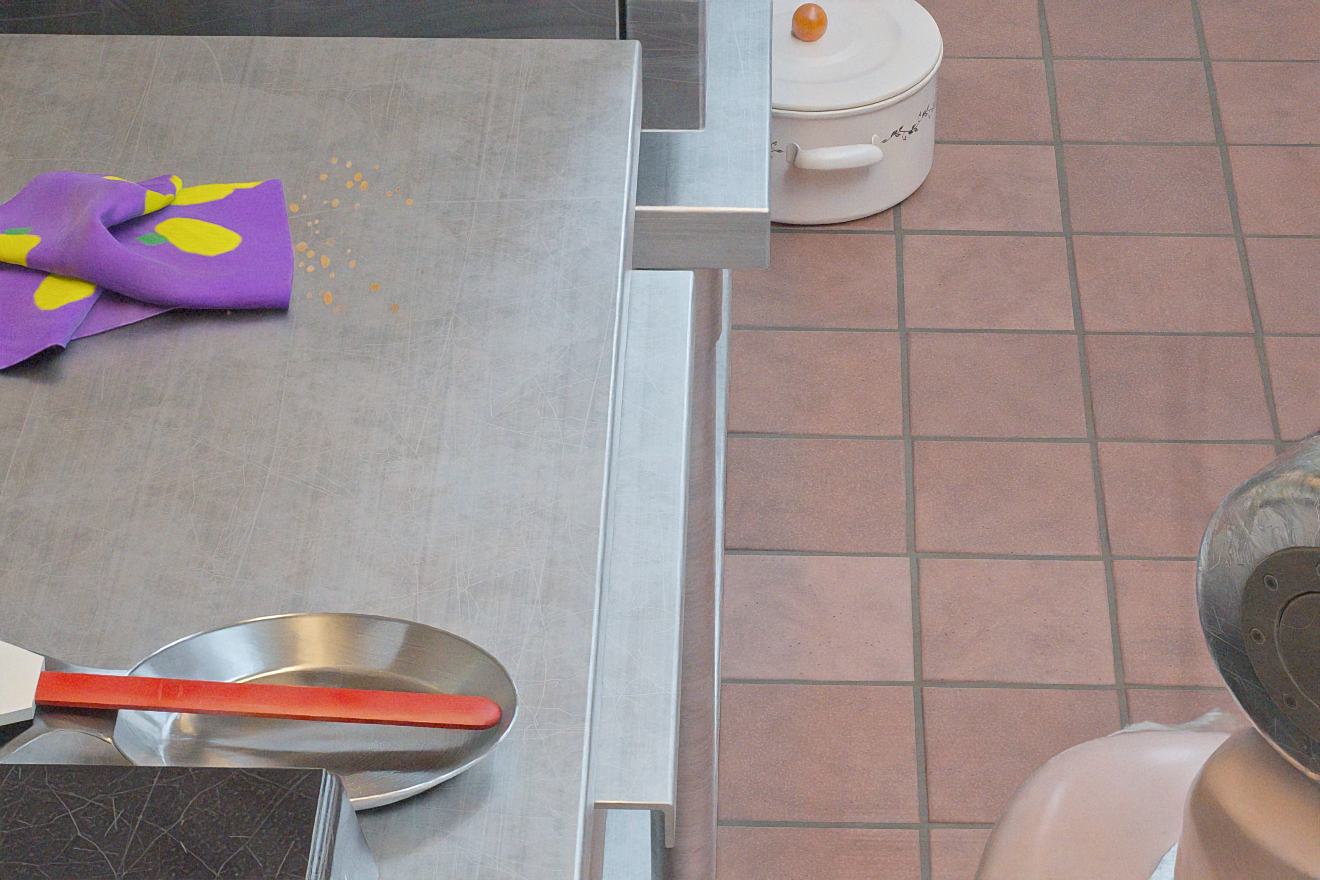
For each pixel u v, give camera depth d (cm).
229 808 110.3
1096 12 338.7
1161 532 271.6
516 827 118.8
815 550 270.1
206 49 162.3
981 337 293.5
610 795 126.7
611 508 136.5
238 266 145.8
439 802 119.8
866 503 274.8
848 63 304.6
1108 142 319.3
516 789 120.4
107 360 141.7
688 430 145.3
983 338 293.4
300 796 110.8
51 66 161.1
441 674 124.3
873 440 281.6
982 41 334.2
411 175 153.1
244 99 158.5
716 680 231.9
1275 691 107.1
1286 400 285.7
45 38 163.2
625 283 147.5
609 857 217.9
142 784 111.3
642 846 218.7
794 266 302.6
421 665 124.7
